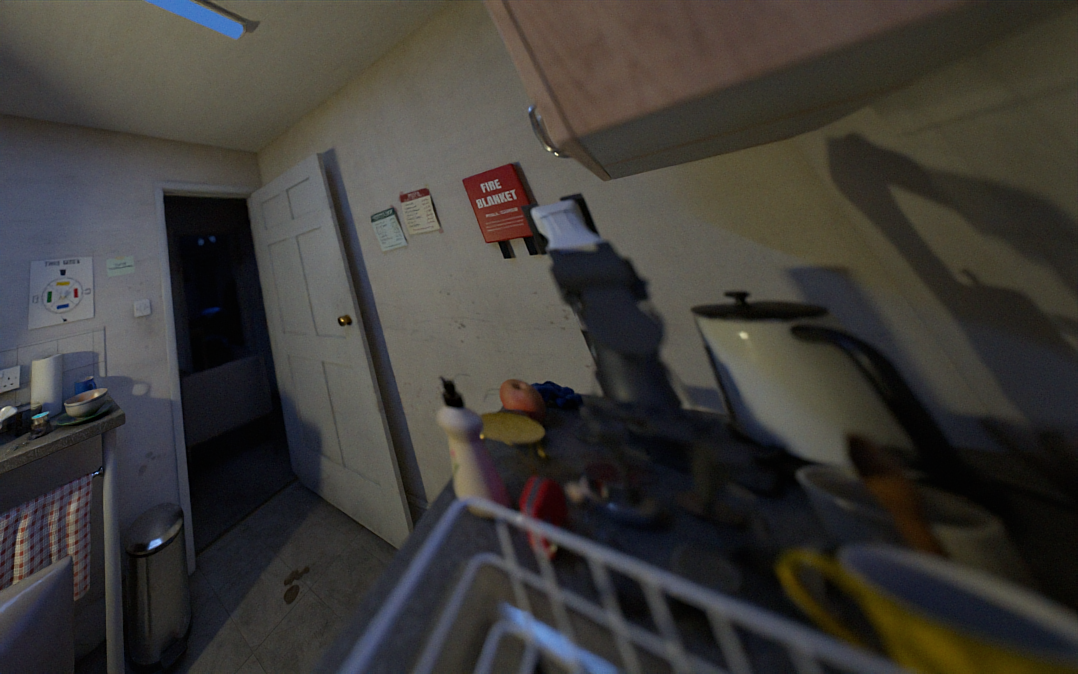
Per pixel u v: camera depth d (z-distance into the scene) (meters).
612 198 0.960
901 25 0.222
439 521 0.440
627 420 0.349
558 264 0.417
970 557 0.268
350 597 1.187
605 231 0.971
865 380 0.383
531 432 0.504
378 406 1.428
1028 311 0.409
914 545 0.255
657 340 0.300
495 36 1.219
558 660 0.280
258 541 1.517
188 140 2.175
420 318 1.438
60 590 0.686
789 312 0.424
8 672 0.589
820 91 0.352
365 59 1.643
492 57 1.226
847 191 0.630
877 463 0.264
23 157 1.551
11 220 1.439
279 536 1.524
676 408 0.321
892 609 0.212
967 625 0.219
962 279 0.480
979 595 0.216
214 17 1.163
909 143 0.433
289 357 1.995
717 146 0.603
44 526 0.941
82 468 1.311
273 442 2.259
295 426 1.919
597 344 0.373
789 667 0.250
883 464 0.262
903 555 0.236
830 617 0.247
